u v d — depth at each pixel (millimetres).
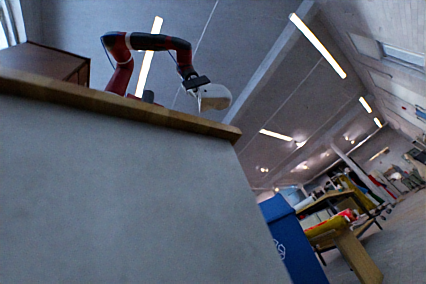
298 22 2171
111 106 344
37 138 231
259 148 6871
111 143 303
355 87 5638
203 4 2696
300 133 6935
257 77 3919
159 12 2610
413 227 1723
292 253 860
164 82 3598
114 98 352
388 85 4052
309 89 5041
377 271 1008
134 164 296
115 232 200
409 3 1476
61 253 154
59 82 298
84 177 231
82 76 485
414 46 1969
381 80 4126
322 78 4831
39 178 195
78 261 158
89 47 2664
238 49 3492
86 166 245
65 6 2138
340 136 8504
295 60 4085
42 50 413
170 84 3674
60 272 143
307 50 3946
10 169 182
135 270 179
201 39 2883
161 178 303
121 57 787
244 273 239
